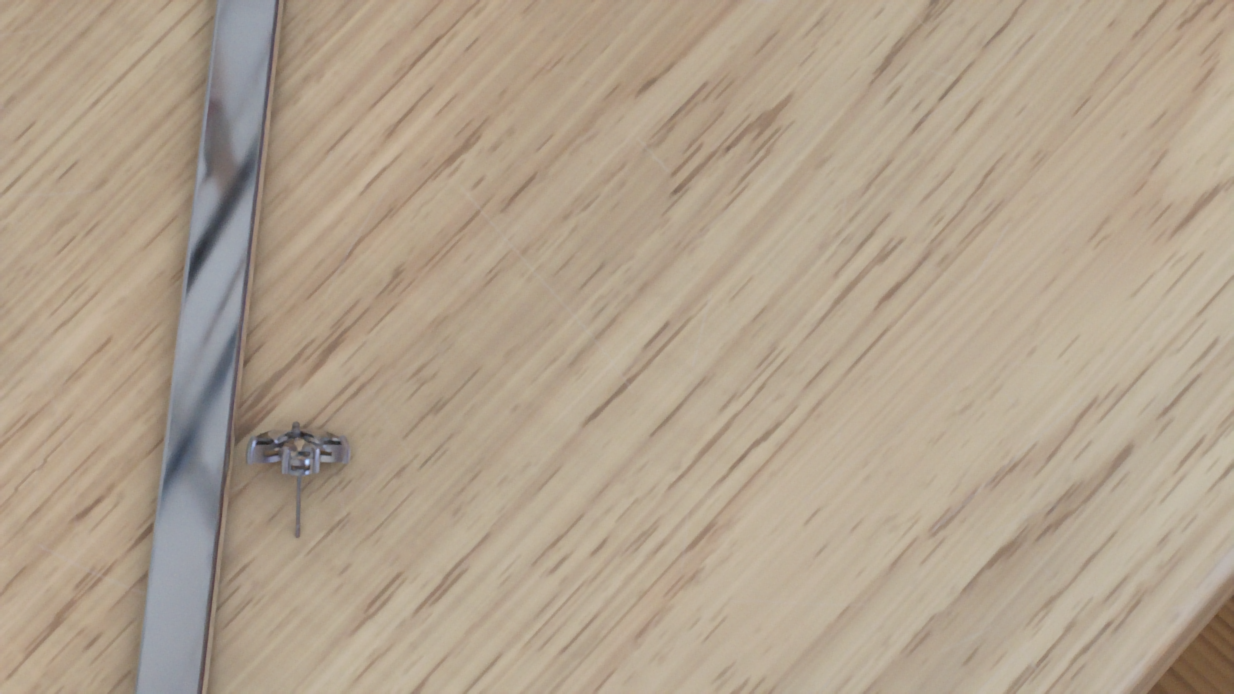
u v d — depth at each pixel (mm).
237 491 572
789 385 572
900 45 593
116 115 599
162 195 593
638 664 556
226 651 562
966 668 552
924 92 590
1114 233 578
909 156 586
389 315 582
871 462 566
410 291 583
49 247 591
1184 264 575
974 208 581
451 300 582
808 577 559
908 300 576
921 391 570
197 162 588
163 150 596
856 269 579
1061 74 589
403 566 565
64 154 597
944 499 563
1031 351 571
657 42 597
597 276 582
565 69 596
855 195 584
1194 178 580
